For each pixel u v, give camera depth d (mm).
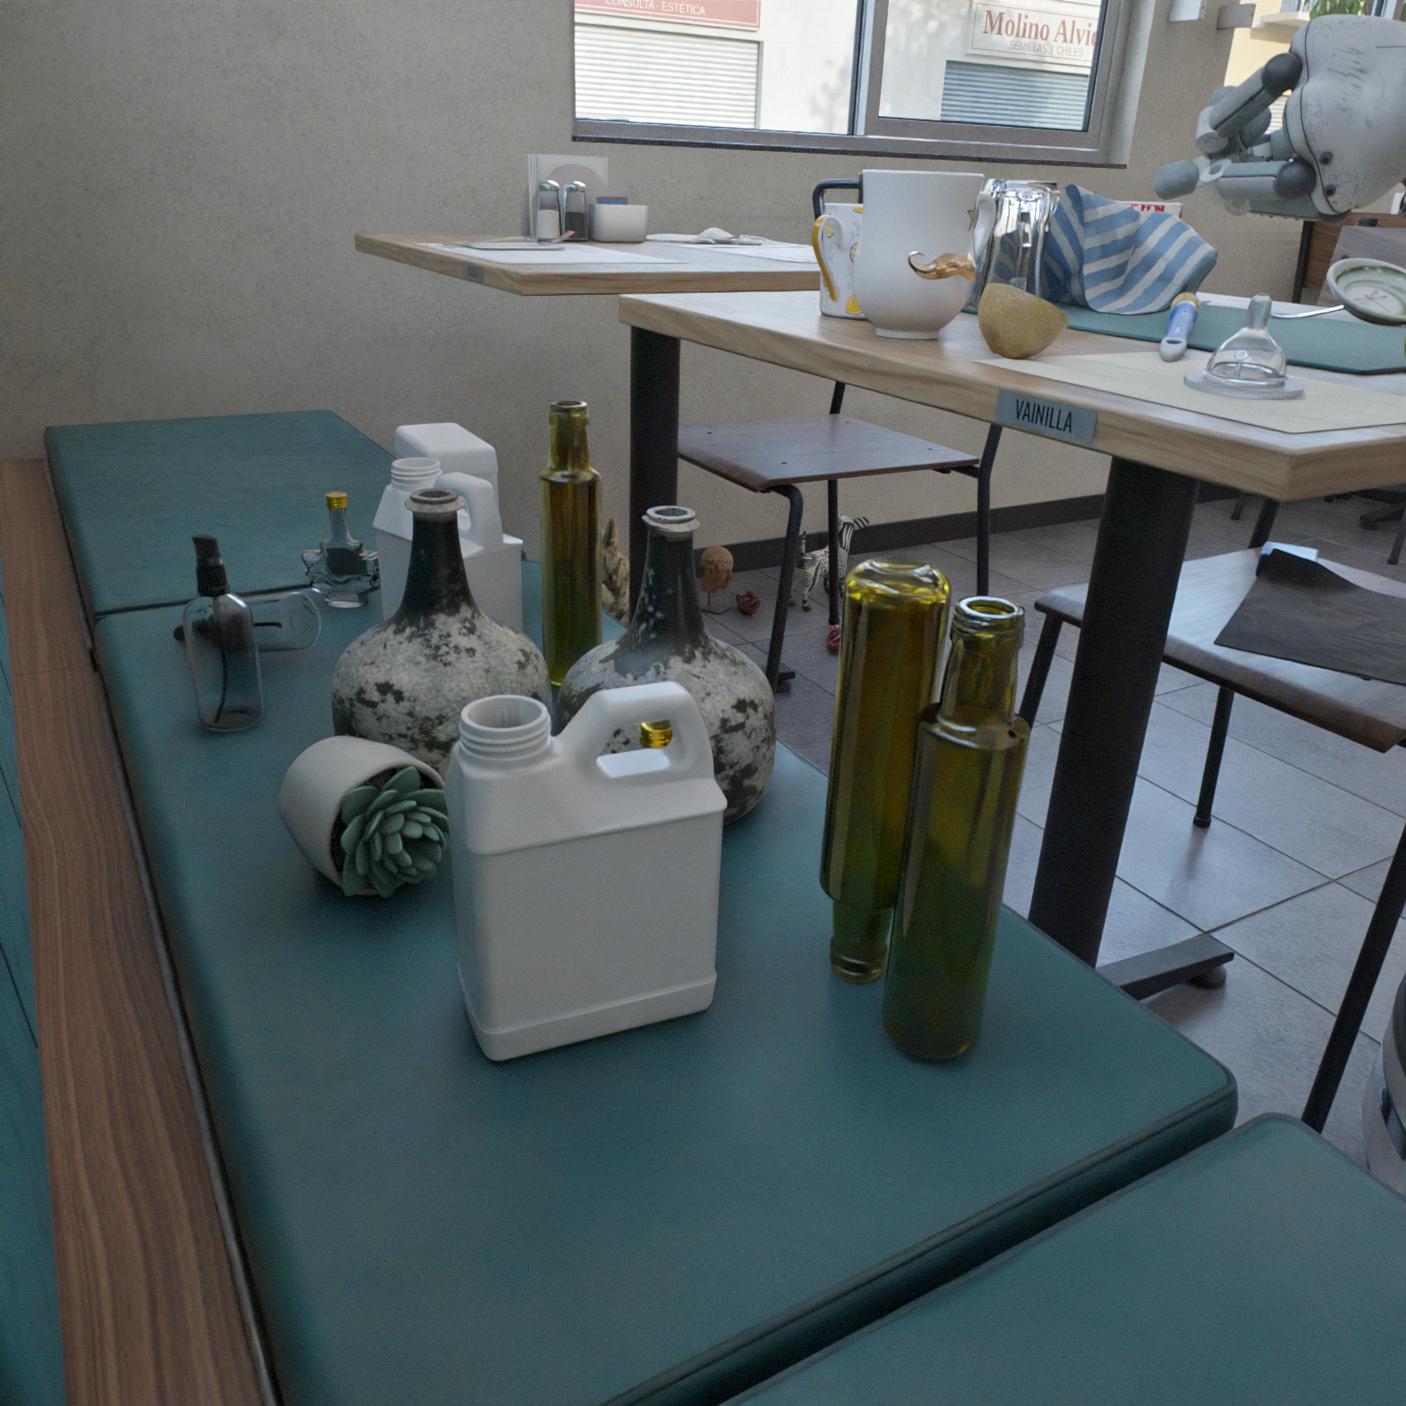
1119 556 1010
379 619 1071
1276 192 626
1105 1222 476
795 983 609
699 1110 524
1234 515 3326
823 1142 509
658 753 549
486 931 510
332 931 636
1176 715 2074
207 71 1849
